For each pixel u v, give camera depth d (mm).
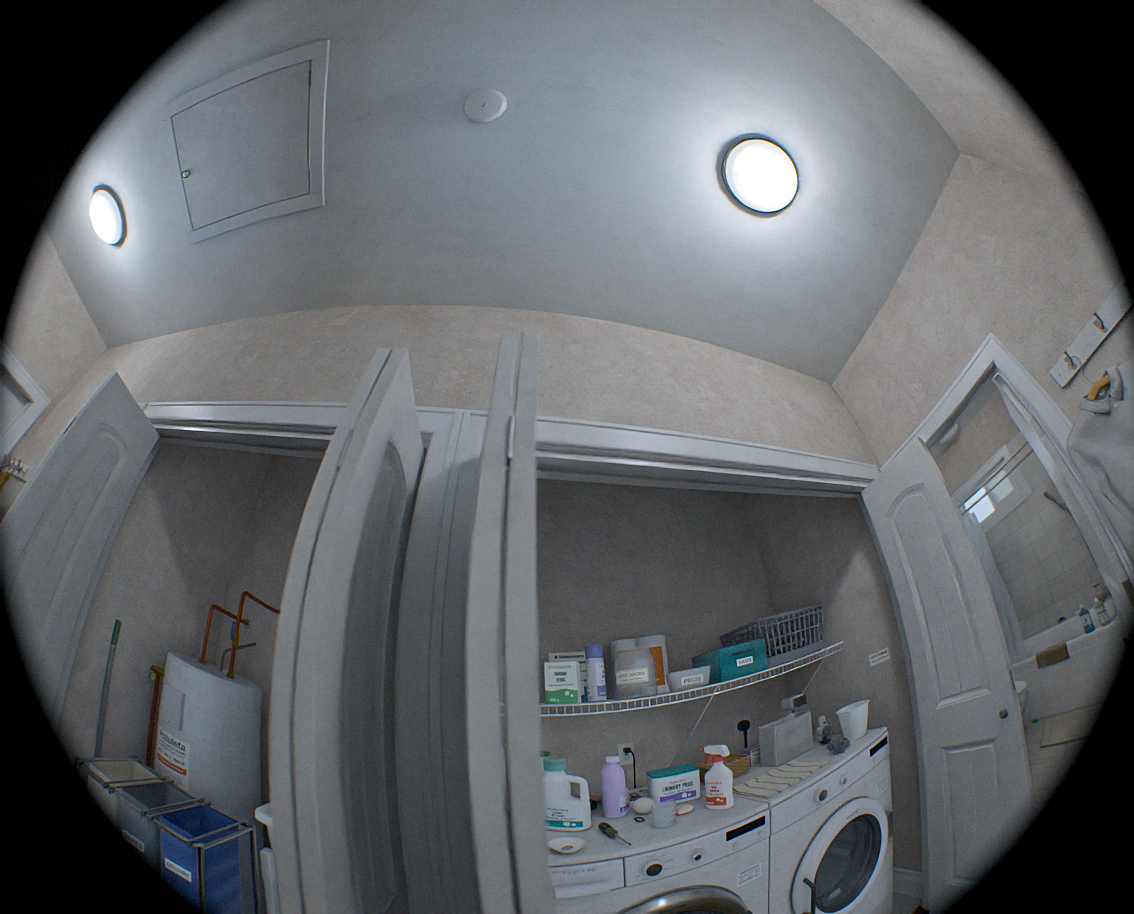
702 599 1773
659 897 334
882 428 1239
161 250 536
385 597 555
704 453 980
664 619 1672
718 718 1350
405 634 547
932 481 775
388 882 195
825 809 480
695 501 2177
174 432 647
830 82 382
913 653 690
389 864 226
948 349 783
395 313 1160
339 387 885
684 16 322
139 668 387
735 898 297
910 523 867
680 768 859
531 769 224
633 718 1326
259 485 1557
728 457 993
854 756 600
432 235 994
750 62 420
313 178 660
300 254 901
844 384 1501
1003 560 1268
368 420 481
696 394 1171
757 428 1140
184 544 839
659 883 372
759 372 1406
